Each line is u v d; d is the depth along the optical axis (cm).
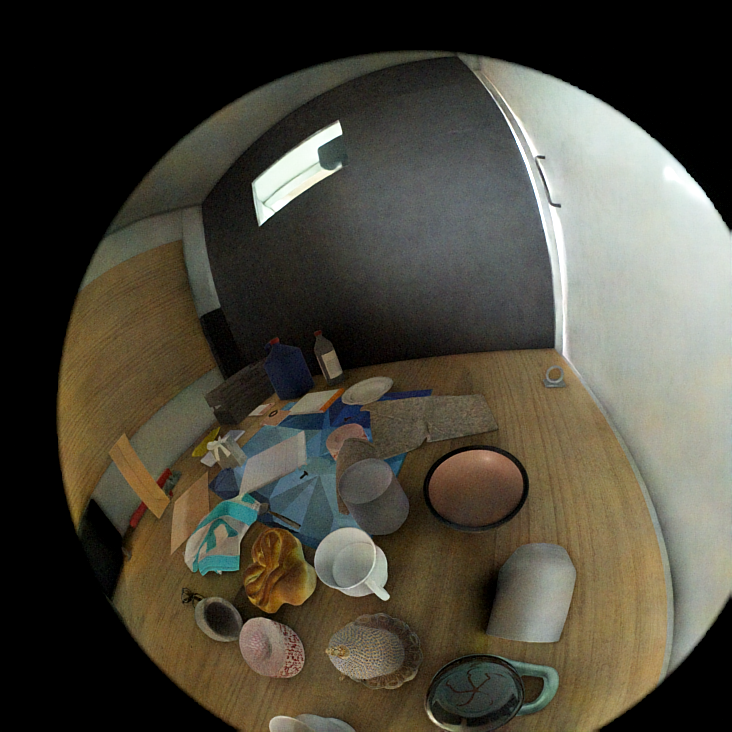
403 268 72.7
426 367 83.2
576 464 32.0
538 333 73.7
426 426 48.5
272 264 79.5
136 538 25.2
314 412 72.5
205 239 69.4
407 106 23.5
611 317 35.4
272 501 40.7
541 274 60.6
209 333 92.3
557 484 30.3
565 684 6.3
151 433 59.4
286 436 64.0
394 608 20.9
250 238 70.7
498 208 50.6
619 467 27.7
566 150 16.5
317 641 16.6
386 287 78.6
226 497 43.8
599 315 41.1
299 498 40.4
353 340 96.3
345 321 91.5
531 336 75.2
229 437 52.8
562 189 31.4
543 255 56.2
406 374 81.7
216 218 60.1
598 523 22.2
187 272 67.4
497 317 75.1
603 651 7.6
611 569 16.1
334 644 12.0
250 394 94.6
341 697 9.3
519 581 15.1
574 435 37.5
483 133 30.0
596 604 13.5
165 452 68.1
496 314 74.6
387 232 64.9
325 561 21.8
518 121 21.1
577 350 61.2
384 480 33.4
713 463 8.5
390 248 68.7
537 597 12.9
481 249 61.8
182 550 27.3
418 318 83.5
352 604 21.8
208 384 100.6
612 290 31.5
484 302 73.2
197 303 82.8
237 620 15.7
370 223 63.4
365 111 25.3
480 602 19.6
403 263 71.5
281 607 20.7
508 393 55.8
